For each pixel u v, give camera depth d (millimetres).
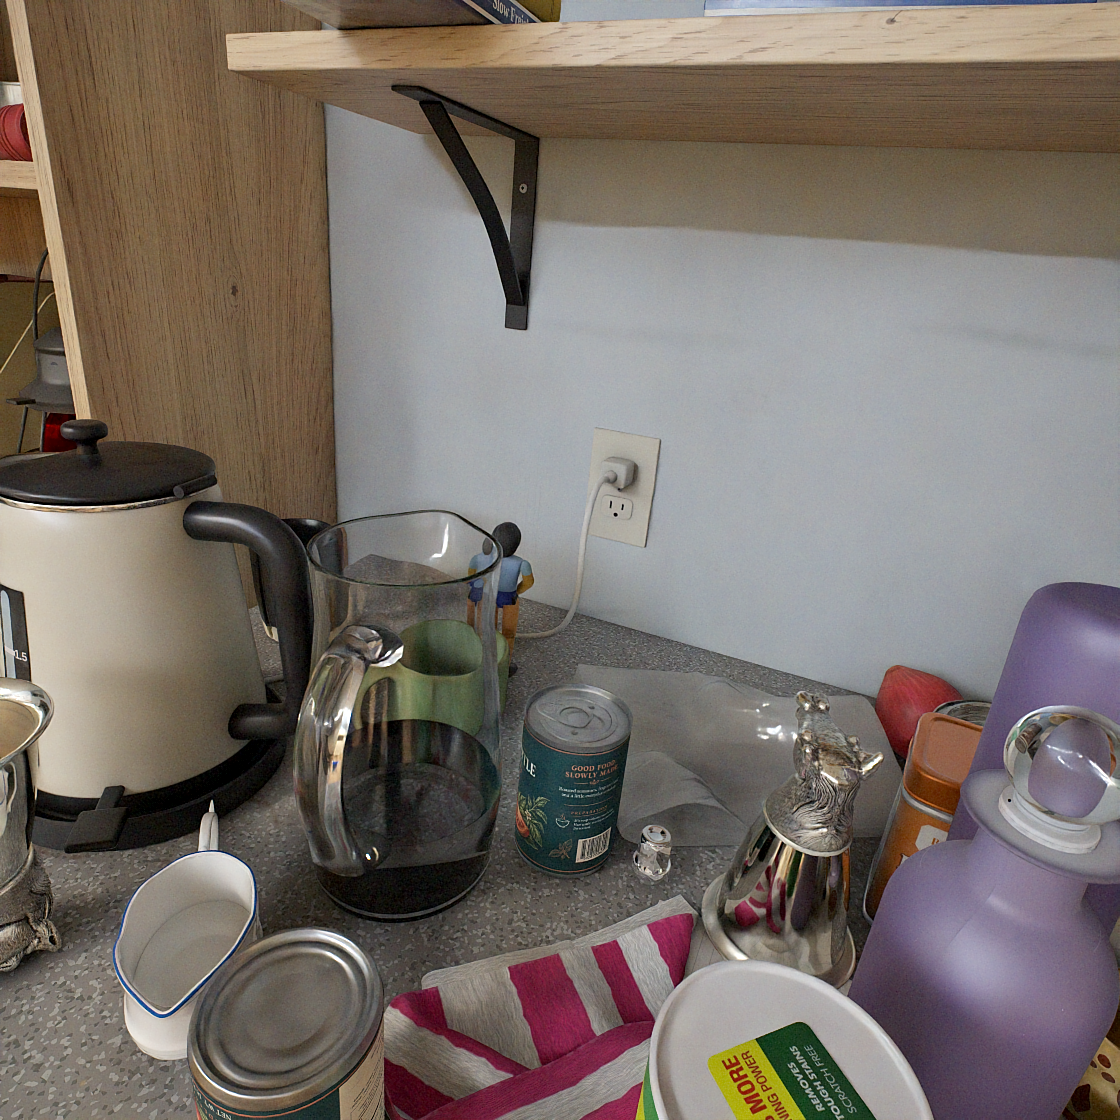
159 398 636
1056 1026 210
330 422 845
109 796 422
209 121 618
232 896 378
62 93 512
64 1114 306
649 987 375
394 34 442
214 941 377
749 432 656
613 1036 343
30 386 700
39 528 383
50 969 364
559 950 397
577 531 763
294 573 415
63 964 367
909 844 406
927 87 380
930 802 391
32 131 512
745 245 608
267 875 429
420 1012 351
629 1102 311
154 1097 315
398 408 808
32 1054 327
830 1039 183
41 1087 315
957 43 333
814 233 584
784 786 392
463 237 712
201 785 461
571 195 655
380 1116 278
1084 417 548
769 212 593
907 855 408
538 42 409
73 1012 345
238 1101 227
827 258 586
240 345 702
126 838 433
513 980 377
